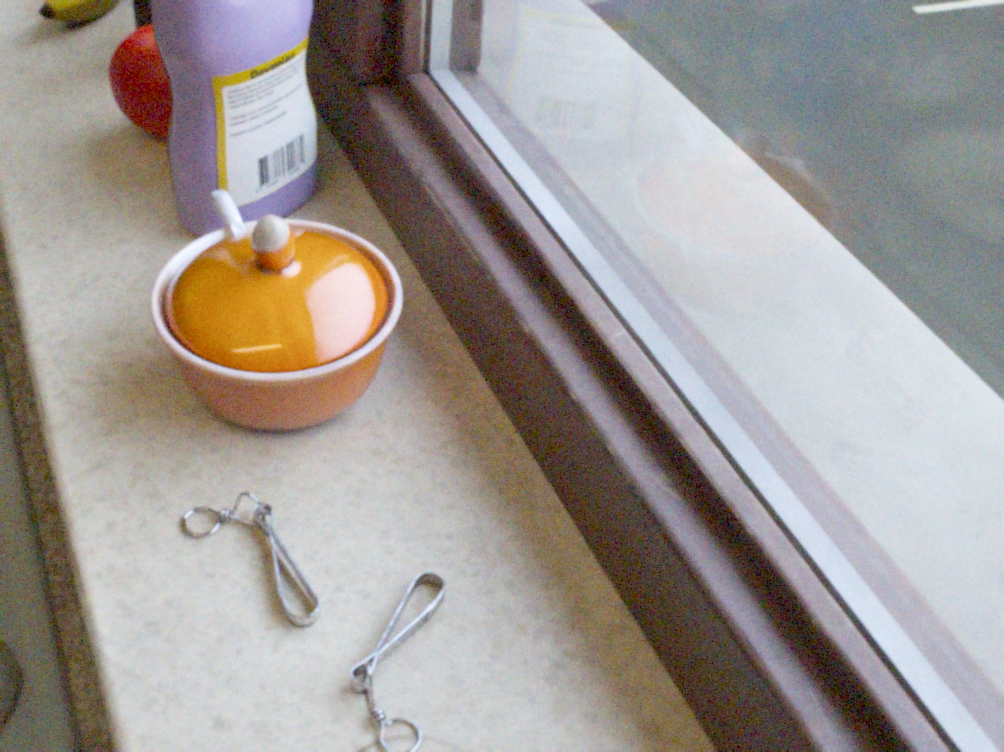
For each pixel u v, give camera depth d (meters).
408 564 0.411
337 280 0.438
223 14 0.463
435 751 0.357
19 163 0.580
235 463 0.440
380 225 0.564
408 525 0.425
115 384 0.467
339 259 0.449
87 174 0.577
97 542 0.406
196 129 0.503
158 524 0.415
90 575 0.395
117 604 0.388
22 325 0.492
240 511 0.423
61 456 0.435
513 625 0.396
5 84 0.637
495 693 0.375
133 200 0.563
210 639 0.381
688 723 0.372
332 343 0.423
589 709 0.373
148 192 0.569
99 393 0.462
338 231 0.478
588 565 0.418
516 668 0.383
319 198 0.577
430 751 0.357
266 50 0.491
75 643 0.564
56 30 0.690
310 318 0.423
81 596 0.391
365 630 0.389
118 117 0.620
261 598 0.395
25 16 0.701
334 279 0.438
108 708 0.360
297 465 0.442
